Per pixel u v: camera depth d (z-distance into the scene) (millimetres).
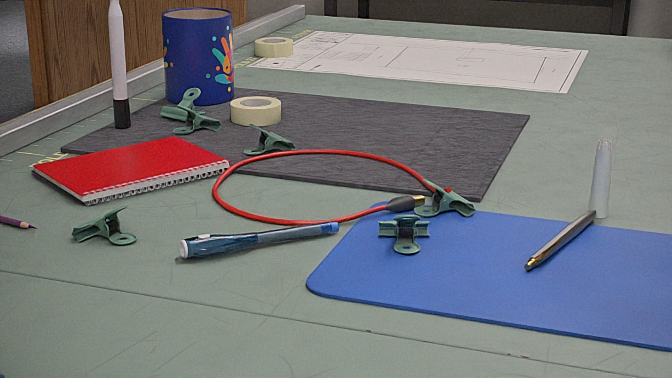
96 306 672
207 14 1189
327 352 615
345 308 673
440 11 3954
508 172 946
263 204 860
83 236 785
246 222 820
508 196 883
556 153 1004
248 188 898
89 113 1117
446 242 775
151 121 1088
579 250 762
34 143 1022
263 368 596
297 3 4138
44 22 4414
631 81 1301
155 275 720
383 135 1044
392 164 948
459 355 613
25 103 4668
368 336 635
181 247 747
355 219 828
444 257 748
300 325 649
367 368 597
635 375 593
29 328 642
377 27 1649
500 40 1553
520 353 616
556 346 625
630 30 3742
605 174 823
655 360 609
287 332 640
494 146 1010
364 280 708
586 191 897
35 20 4413
